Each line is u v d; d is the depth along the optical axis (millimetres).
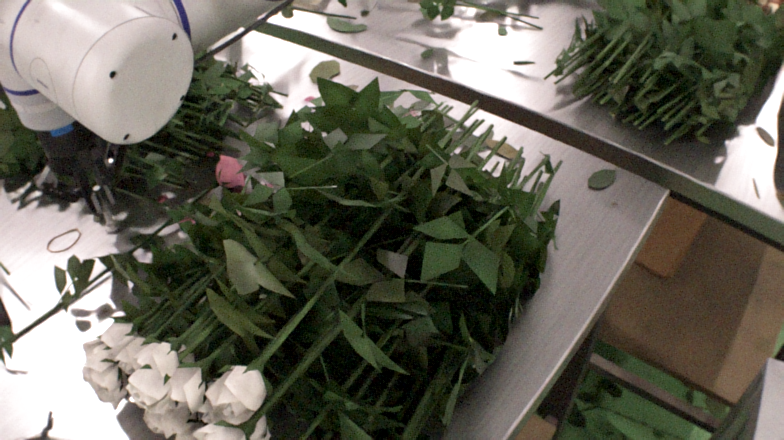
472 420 526
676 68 818
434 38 1040
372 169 565
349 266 501
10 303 650
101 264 691
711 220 1382
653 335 1159
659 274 1256
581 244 671
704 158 771
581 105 871
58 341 608
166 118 452
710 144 794
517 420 522
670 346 1135
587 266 647
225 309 434
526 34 1041
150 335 476
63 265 693
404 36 1051
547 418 1073
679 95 825
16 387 562
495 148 680
